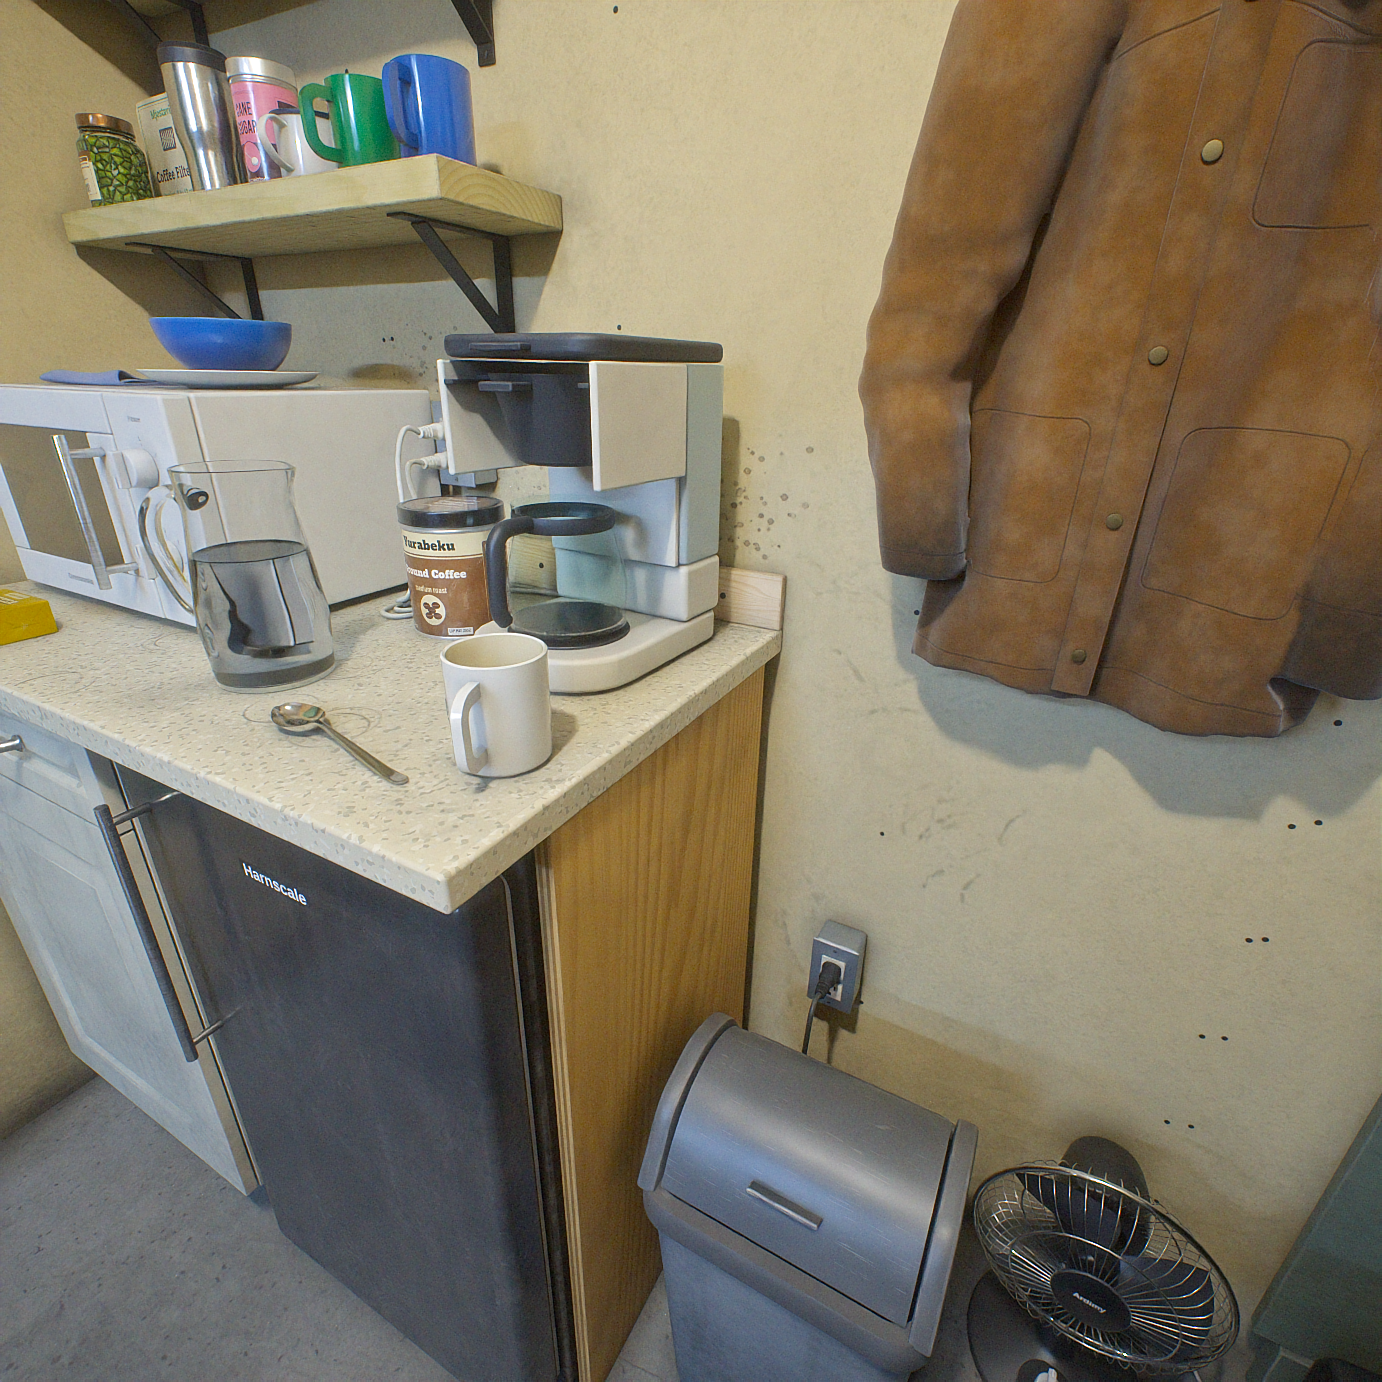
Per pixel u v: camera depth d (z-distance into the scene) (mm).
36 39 981
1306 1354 866
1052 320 593
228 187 854
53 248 1040
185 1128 1075
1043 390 606
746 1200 737
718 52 737
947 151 553
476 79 870
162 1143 1217
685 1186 764
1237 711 625
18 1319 990
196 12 1030
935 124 557
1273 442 569
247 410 804
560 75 821
